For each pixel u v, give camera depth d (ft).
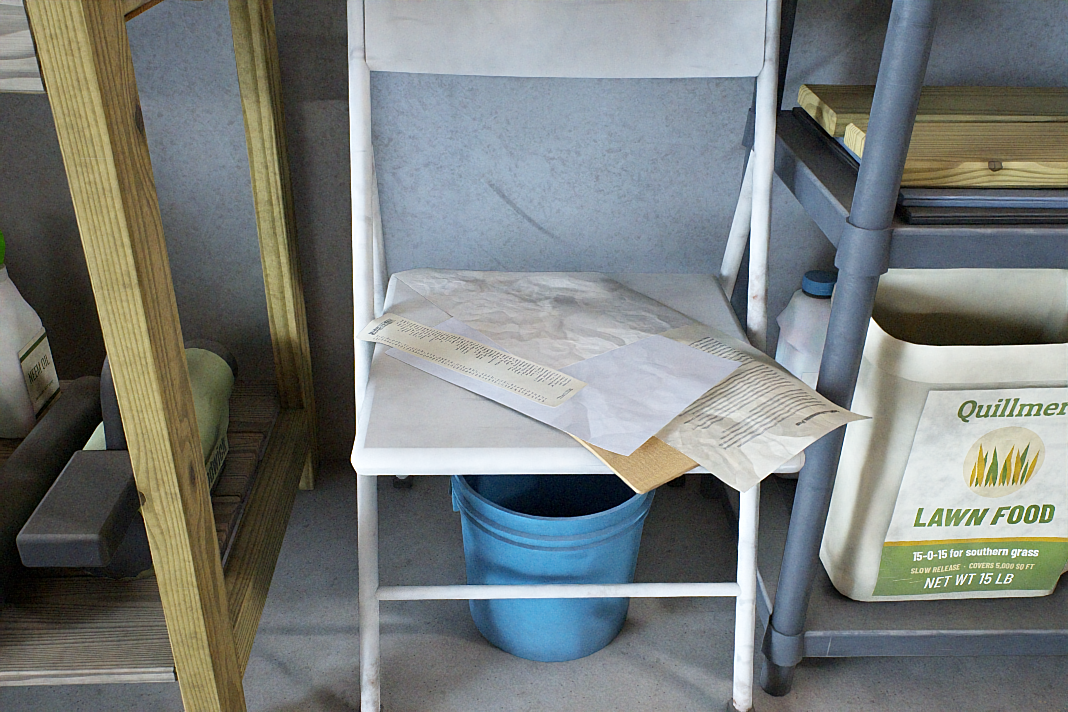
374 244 3.664
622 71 3.387
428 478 5.001
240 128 4.246
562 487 4.378
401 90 4.194
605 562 3.711
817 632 3.678
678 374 3.088
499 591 3.554
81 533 2.946
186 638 3.059
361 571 3.513
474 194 4.439
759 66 3.323
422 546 4.536
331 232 4.500
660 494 4.932
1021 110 3.494
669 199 4.492
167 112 4.199
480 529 3.680
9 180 4.318
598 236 4.568
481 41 3.331
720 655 3.993
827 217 3.124
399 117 4.251
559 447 2.742
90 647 3.223
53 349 4.738
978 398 3.318
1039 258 2.932
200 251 4.519
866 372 3.491
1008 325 3.899
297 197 4.410
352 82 3.263
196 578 2.944
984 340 3.923
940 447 3.426
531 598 3.748
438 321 3.406
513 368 3.090
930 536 3.637
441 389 3.003
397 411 2.886
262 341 4.765
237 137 4.264
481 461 2.715
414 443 2.742
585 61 3.372
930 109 3.484
